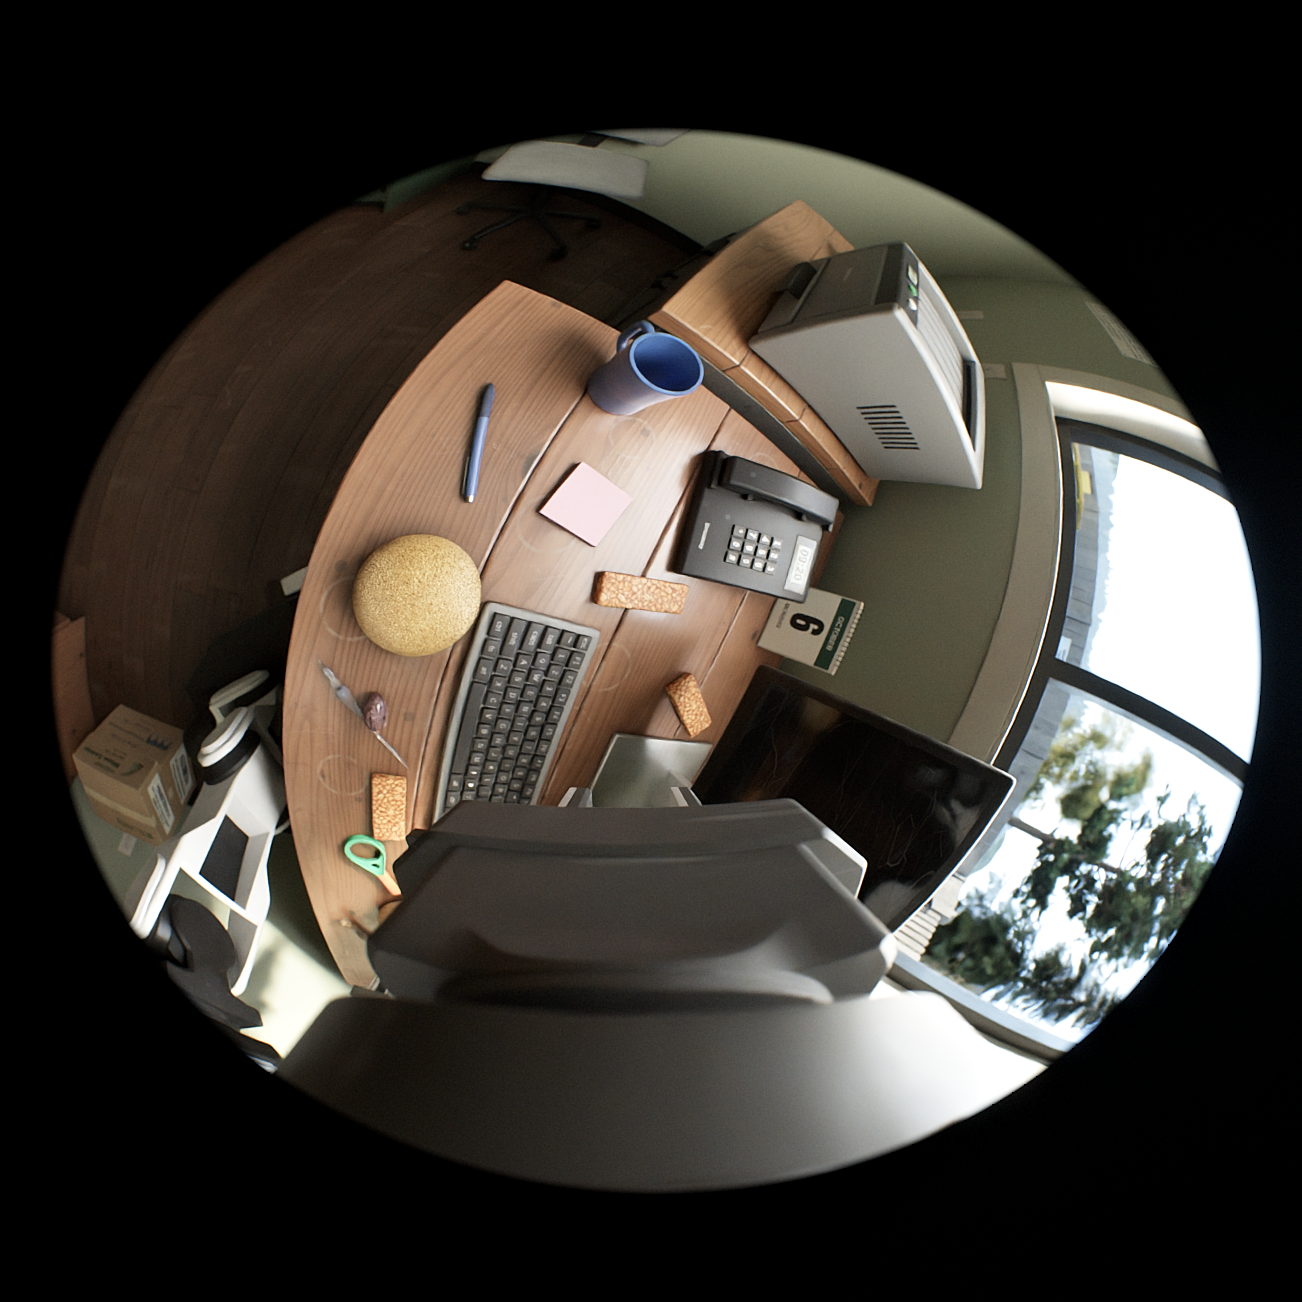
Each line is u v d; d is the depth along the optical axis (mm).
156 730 394
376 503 264
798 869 61
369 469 245
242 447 420
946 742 438
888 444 413
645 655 501
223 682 522
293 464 561
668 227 554
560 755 491
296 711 277
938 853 241
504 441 305
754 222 437
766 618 603
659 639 503
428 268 400
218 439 343
